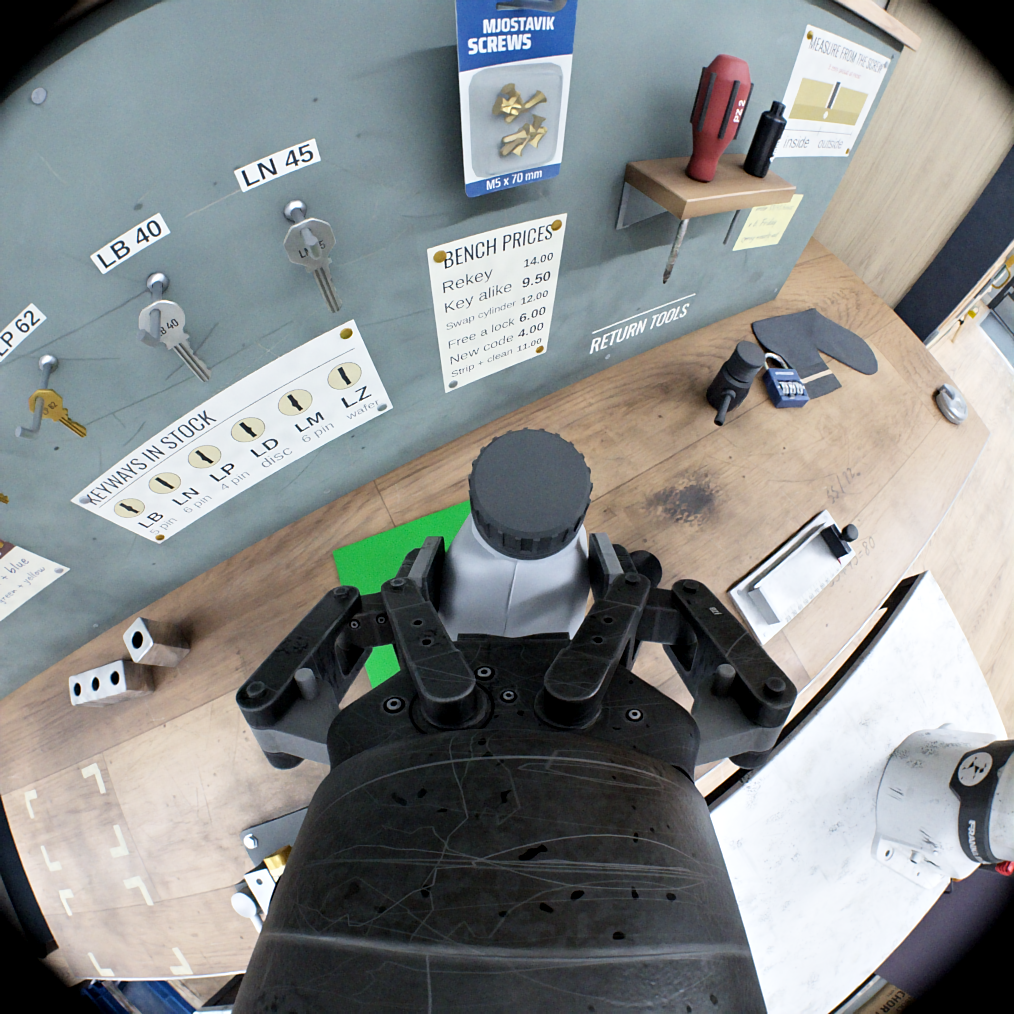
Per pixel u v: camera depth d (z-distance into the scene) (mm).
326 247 174
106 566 289
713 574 389
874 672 337
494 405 432
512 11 109
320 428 322
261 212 164
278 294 209
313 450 341
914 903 214
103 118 82
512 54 129
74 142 81
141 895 241
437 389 364
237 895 212
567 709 80
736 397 433
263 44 96
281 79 114
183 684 345
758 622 361
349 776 52
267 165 145
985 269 379
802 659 351
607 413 460
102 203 110
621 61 166
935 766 240
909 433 456
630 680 94
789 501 417
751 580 377
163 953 212
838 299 561
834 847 267
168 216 136
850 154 304
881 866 247
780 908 248
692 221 322
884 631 357
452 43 131
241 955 230
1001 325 1921
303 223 157
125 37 61
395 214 206
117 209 117
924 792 232
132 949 204
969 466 436
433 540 173
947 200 384
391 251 226
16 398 141
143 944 212
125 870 251
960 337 1785
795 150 276
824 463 436
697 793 54
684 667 120
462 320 306
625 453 441
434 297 273
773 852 275
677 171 236
